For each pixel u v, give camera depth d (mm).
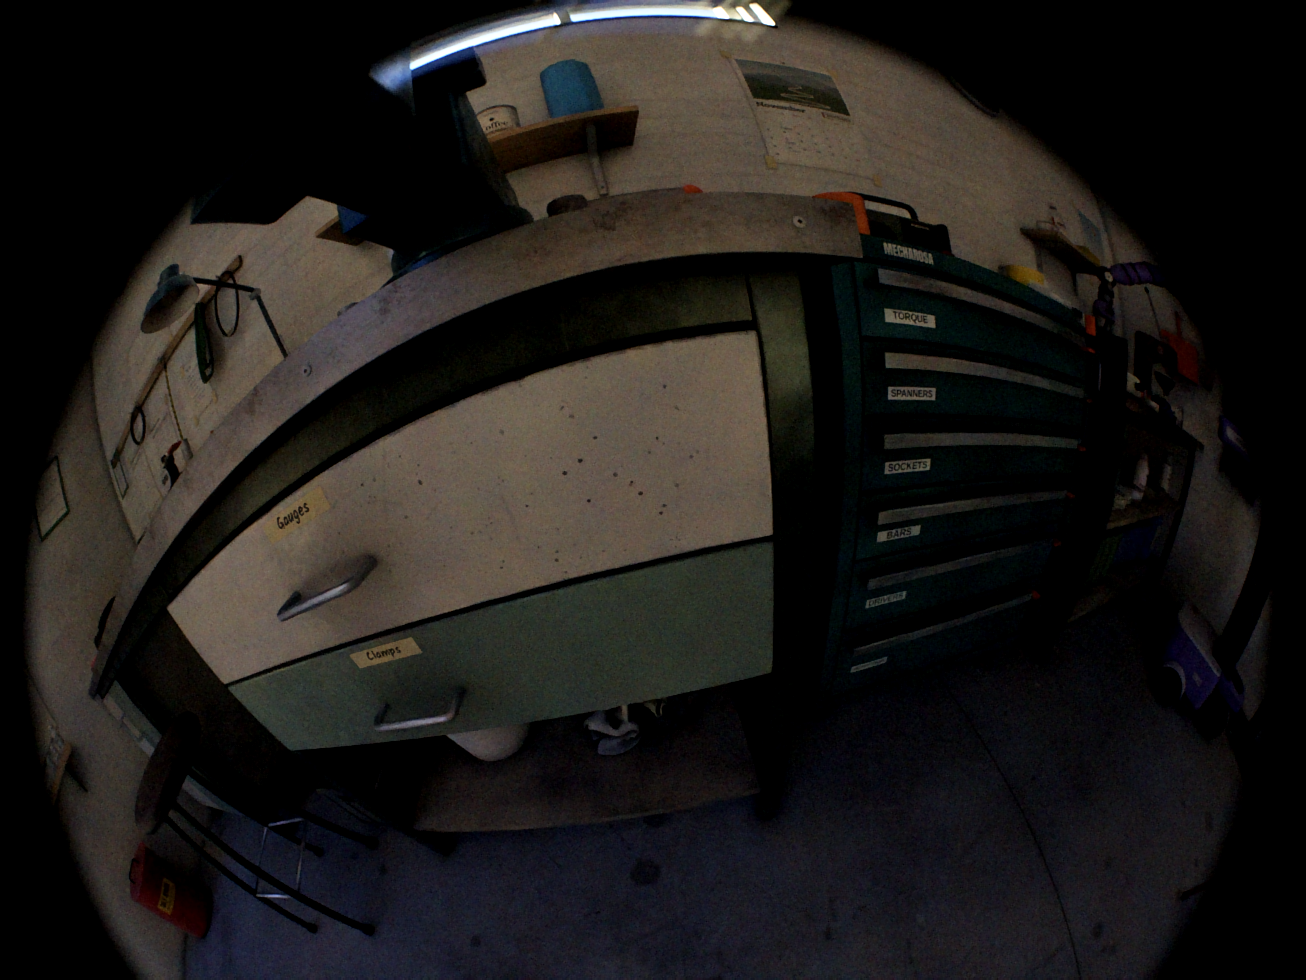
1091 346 224
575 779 704
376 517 229
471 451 213
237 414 129
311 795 925
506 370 198
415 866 728
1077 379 302
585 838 754
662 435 222
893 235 361
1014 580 572
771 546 282
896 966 400
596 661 342
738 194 107
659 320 189
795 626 358
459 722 384
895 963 406
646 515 257
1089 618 772
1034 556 535
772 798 633
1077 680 653
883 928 468
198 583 220
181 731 326
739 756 674
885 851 582
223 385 470
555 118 227
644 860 695
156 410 358
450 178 83
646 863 689
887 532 482
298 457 199
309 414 173
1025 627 680
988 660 828
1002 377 293
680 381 201
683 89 227
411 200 88
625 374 196
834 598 550
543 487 236
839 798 700
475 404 195
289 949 475
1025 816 497
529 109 244
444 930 598
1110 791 395
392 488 219
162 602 228
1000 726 678
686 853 691
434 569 264
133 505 488
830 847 626
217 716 659
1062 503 452
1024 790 539
